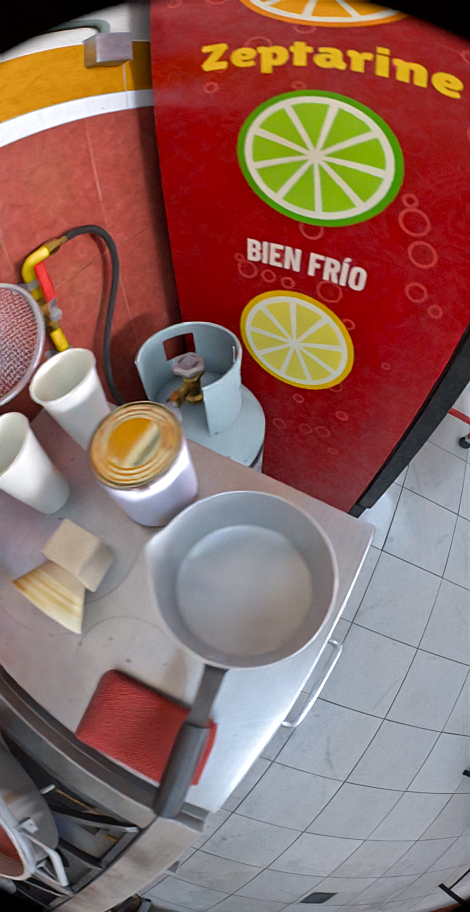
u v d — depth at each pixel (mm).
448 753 801
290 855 588
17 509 399
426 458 1474
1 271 312
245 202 416
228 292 615
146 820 188
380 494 959
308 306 558
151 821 188
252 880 484
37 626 325
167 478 306
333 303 526
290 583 359
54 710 273
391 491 1394
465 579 1189
